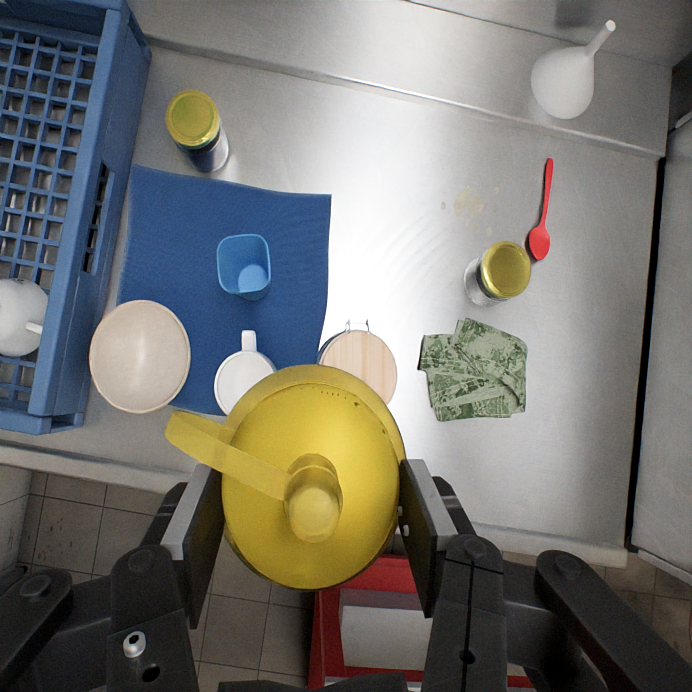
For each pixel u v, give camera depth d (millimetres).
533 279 654
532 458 637
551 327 652
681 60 696
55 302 505
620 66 668
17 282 557
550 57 636
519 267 564
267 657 1429
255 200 630
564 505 636
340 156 644
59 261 508
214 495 124
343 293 632
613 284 663
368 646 1143
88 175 518
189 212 622
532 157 666
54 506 1411
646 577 1539
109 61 527
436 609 74
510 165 663
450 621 72
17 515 1361
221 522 133
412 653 1150
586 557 615
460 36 651
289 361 619
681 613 1540
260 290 526
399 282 639
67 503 1414
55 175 596
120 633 69
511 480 633
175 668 63
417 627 1156
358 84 640
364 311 632
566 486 638
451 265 646
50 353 501
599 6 601
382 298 636
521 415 640
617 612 80
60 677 82
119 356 580
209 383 609
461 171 657
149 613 78
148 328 590
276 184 635
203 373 609
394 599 1208
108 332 561
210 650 1418
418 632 1155
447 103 645
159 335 595
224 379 593
